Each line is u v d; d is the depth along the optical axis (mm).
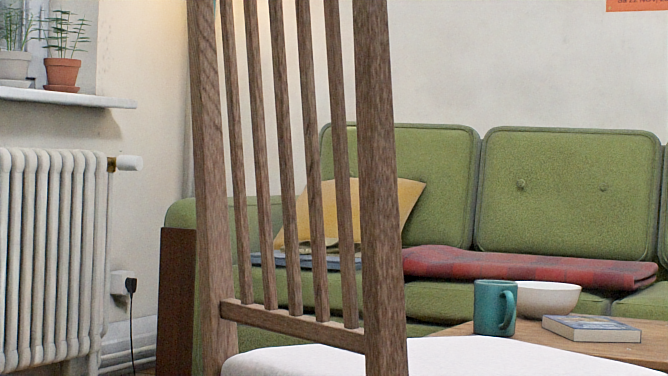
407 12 4301
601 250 3781
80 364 4080
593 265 3514
